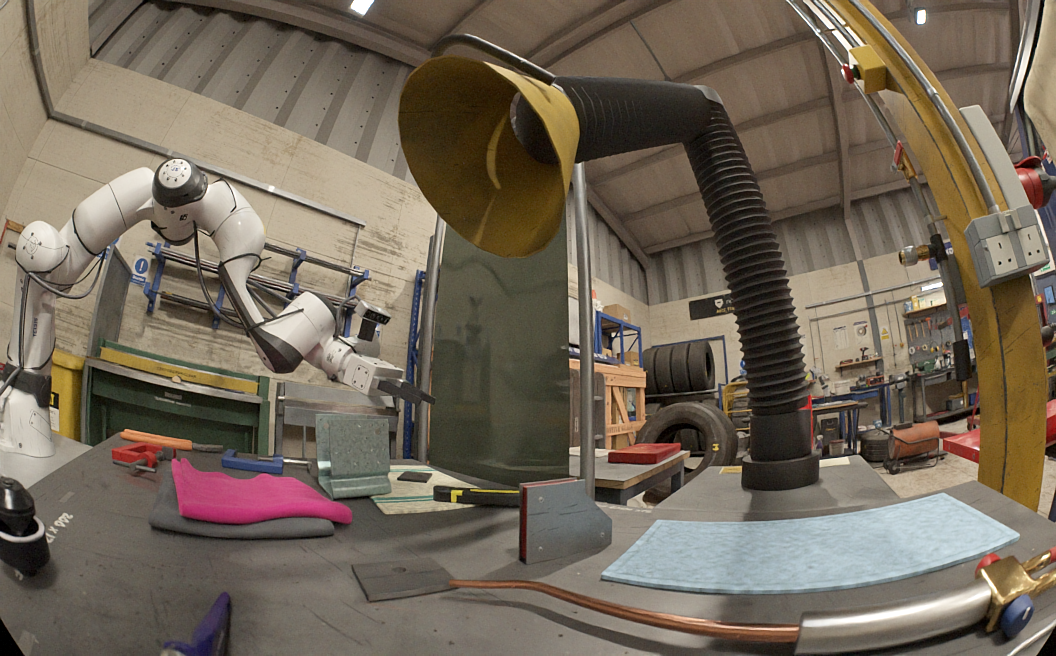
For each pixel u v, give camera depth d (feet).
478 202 1.866
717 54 12.241
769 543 0.821
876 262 14.677
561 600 0.712
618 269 22.878
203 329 5.938
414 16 10.705
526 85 1.109
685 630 0.458
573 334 13.254
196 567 0.449
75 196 3.084
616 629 0.554
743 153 2.424
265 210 7.534
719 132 2.392
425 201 11.850
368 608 0.578
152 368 3.948
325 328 2.021
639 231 24.771
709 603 0.592
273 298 7.497
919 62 0.830
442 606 0.652
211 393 4.391
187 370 4.544
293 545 0.807
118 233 1.125
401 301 10.512
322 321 1.983
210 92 6.167
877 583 0.369
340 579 0.685
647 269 26.020
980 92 5.290
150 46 4.179
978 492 0.391
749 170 2.335
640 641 0.493
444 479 2.180
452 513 1.478
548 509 1.036
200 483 0.890
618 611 0.566
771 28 10.089
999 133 5.804
